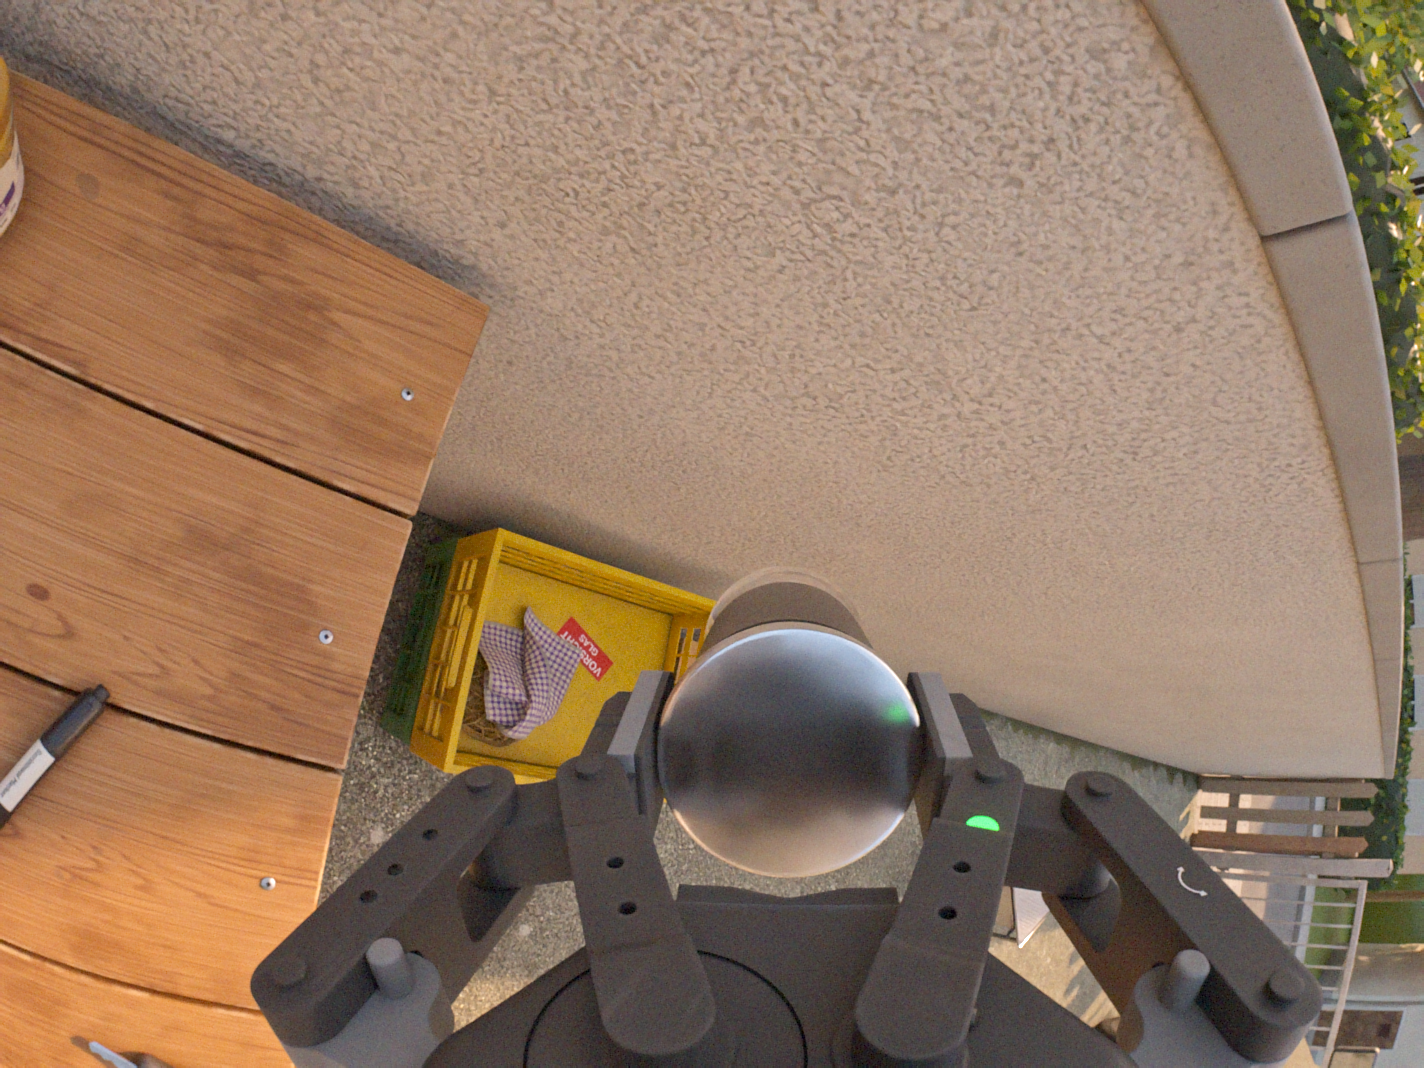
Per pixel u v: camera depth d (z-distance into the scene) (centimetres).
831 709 13.4
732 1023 7.2
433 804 10.9
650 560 111.0
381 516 38.6
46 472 26.4
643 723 13.8
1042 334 39.8
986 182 30.1
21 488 25.4
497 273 44.7
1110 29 21.2
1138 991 7.6
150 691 29.1
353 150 34.6
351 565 37.1
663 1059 6.0
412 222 40.5
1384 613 66.8
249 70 28.8
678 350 50.3
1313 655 91.7
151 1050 24.3
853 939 8.4
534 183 35.9
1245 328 34.1
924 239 34.8
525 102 30.4
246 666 32.6
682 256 40.1
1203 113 22.6
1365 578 59.0
